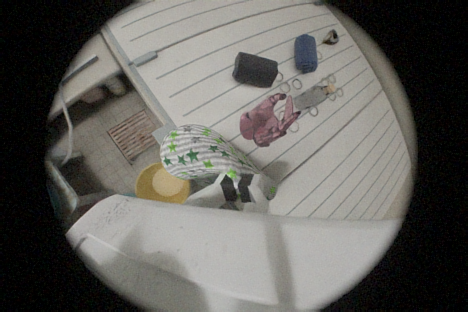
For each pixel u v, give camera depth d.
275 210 0.364
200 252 0.064
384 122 0.489
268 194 0.154
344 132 0.431
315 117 0.406
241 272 0.053
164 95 0.314
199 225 0.077
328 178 0.408
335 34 0.434
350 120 0.452
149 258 0.065
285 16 0.404
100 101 0.761
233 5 0.364
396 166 0.499
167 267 0.060
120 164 0.777
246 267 0.055
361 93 0.463
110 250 0.074
